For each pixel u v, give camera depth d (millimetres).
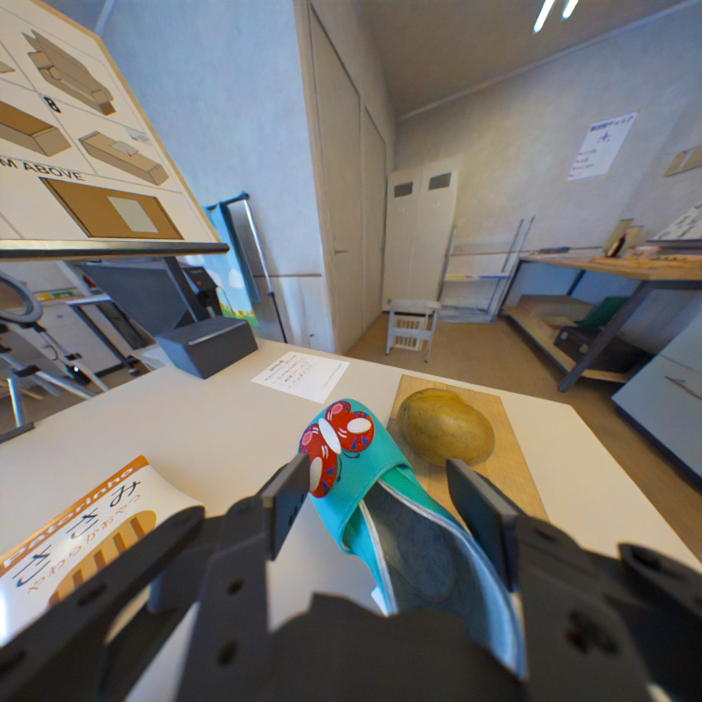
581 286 1975
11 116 162
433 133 1981
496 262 2270
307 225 1113
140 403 256
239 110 967
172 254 244
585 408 1063
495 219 2089
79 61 202
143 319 730
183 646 90
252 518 54
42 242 158
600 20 1260
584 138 1592
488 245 2227
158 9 908
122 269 663
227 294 1447
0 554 125
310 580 106
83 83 202
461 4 1120
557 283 2115
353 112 1211
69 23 201
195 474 164
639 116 1441
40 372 790
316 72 851
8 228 153
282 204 1120
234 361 337
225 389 272
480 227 2180
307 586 104
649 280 809
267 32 767
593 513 123
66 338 1523
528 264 2147
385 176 1978
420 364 1580
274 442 188
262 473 161
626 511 123
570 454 158
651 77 1352
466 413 129
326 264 1227
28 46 176
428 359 1641
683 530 608
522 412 199
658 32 1271
